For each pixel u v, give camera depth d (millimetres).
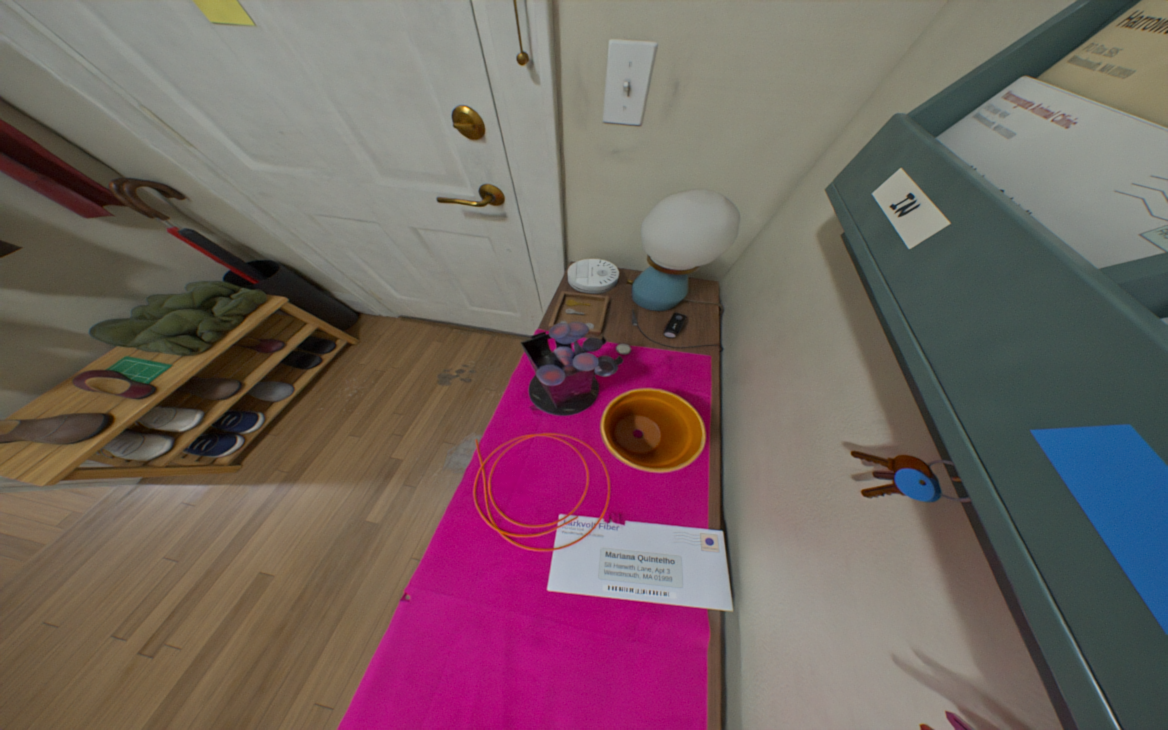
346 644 842
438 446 1185
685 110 460
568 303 671
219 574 928
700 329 644
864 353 298
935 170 197
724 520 464
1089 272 120
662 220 443
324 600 898
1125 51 166
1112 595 95
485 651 338
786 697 277
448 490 1089
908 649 199
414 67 482
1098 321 113
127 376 877
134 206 865
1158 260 112
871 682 215
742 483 444
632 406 469
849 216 267
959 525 192
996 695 158
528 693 320
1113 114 158
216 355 949
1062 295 124
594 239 766
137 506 1034
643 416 505
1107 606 95
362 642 845
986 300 149
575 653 339
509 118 508
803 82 404
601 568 385
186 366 906
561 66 437
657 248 475
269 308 1059
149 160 797
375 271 1177
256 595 901
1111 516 99
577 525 413
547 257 853
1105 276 119
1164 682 84
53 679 789
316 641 844
